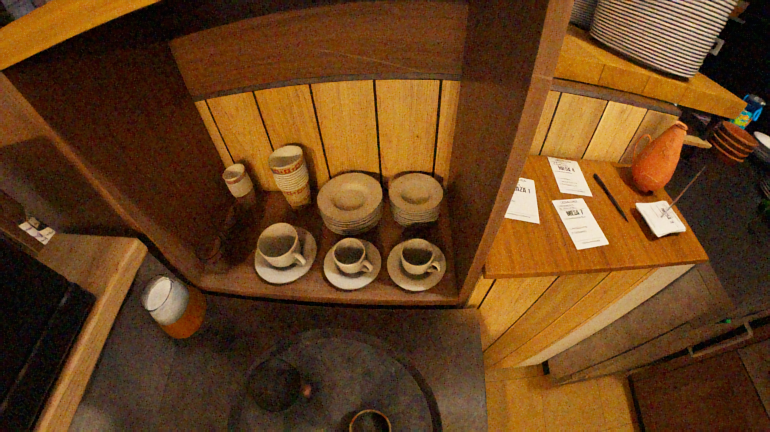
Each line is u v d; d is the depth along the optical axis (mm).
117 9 128
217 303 521
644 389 899
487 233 354
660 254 412
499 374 1182
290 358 454
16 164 242
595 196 510
